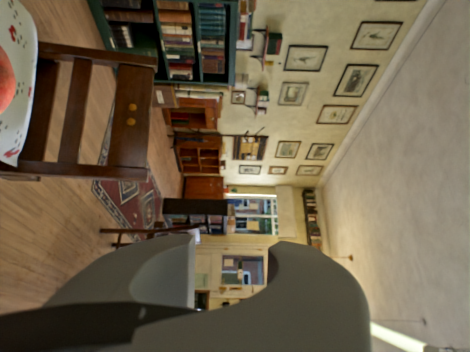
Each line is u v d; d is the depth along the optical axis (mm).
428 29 4025
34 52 763
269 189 8175
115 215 2975
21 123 723
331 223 7291
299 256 110
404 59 4496
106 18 2433
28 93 735
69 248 2132
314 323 67
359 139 5915
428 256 3867
